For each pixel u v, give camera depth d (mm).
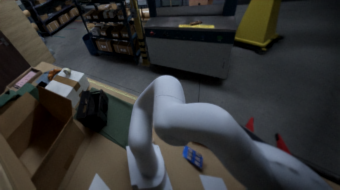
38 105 846
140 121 481
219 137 255
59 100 722
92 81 1079
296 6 2431
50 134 827
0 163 210
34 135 840
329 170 1093
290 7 2446
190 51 1601
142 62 2297
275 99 1437
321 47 1773
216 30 1326
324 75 1534
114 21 2006
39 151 772
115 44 2402
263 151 293
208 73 1648
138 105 522
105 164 643
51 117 917
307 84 1493
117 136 712
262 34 1775
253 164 264
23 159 768
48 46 3923
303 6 2392
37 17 4301
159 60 1947
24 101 811
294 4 2482
